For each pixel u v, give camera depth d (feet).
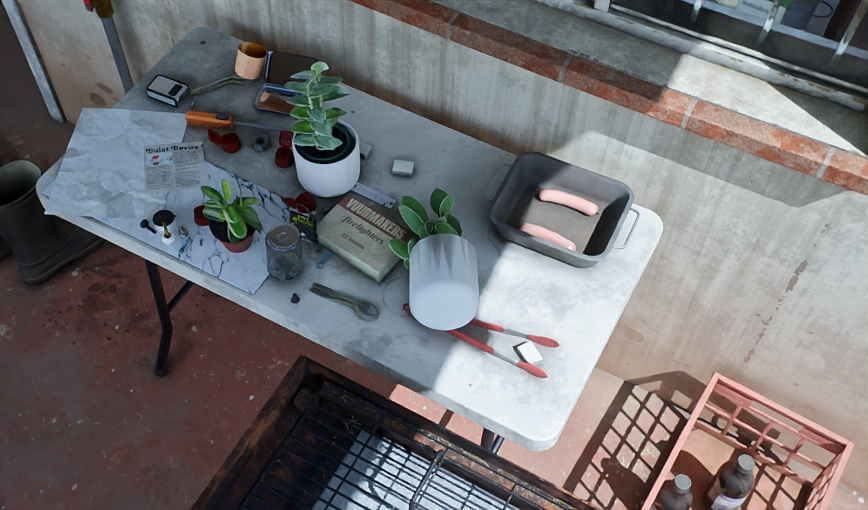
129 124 6.826
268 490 5.479
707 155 6.179
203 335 8.691
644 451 8.130
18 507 7.823
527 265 6.214
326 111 6.279
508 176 6.349
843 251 6.226
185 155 6.676
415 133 6.833
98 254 9.167
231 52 7.252
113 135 6.764
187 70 7.141
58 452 8.074
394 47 6.861
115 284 8.983
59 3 8.575
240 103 6.969
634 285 6.173
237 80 7.059
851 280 6.373
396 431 5.427
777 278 6.676
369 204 6.475
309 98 5.952
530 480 5.276
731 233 6.573
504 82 6.576
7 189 8.384
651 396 8.411
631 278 6.169
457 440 5.373
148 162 6.634
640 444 8.164
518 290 6.107
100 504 7.833
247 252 6.233
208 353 8.590
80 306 8.849
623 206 6.336
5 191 8.380
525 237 6.152
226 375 8.470
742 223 6.459
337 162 6.222
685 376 8.008
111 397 8.348
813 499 7.578
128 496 7.869
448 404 5.751
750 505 7.877
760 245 6.527
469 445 5.342
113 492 7.887
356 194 6.521
